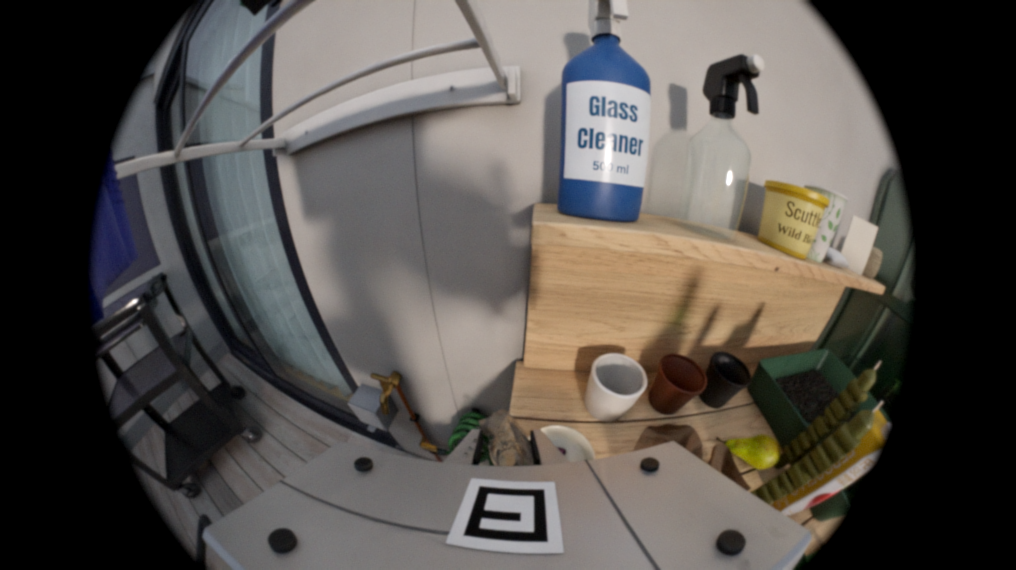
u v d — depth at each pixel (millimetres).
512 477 50
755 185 211
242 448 606
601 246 176
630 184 174
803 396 201
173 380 308
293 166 313
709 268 266
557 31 183
